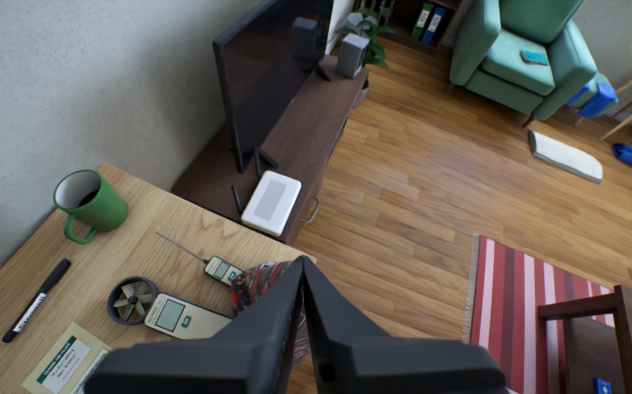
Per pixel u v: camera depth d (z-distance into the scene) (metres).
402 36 2.268
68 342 0.373
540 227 1.560
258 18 0.544
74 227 0.459
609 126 2.269
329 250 1.306
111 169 0.528
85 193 0.452
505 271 1.372
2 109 0.348
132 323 0.379
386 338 0.061
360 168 1.575
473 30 1.684
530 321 1.252
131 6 0.473
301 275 0.106
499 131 1.950
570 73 1.573
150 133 0.663
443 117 1.920
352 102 1.139
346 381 0.051
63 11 0.372
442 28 2.305
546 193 1.710
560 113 2.227
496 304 1.274
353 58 1.135
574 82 1.574
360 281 1.251
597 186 1.830
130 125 0.590
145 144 0.661
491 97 1.893
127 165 0.628
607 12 1.805
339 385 0.057
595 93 1.860
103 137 0.533
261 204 0.808
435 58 2.320
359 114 1.798
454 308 1.244
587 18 1.881
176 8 0.574
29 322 0.377
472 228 1.483
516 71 1.663
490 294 1.296
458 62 1.804
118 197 0.455
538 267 1.412
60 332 0.378
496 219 1.539
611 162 2.003
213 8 0.688
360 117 1.785
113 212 0.443
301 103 1.092
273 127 0.939
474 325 1.209
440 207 1.522
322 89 1.154
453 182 1.629
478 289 1.301
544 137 1.945
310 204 1.228
